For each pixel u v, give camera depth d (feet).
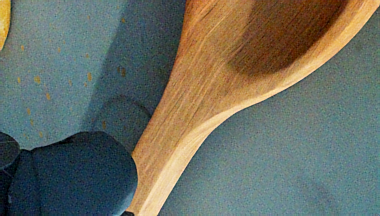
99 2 0.855
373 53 0.528
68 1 0.921
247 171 0.661
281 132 0.618
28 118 1.067
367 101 0.537
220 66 0.600
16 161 0.381
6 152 0.384
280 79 0.536
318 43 0.494
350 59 0.546
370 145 0.539
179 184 0.755
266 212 0.645
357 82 0.543
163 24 0.749
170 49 0.743
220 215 0.702
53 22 0.963
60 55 0.956
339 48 0.495
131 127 0.824
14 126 1.116
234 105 0.591
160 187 0.709
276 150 0.625
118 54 0.831
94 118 0.896
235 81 0.584
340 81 0.557
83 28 0.895
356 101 0.546
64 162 0.392
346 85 0.552
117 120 0.849
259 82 0.558
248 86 0.570
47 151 0.393
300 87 0.593
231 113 0.614
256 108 0.641
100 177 0.397
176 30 0.730
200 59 0.622
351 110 0.551
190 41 0.631
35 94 1.037
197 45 0.623
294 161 0.608
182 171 0.701
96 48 0.873
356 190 0.555
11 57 1.096
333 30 0.480
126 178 0.408
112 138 0.417
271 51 0.553
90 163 0.397
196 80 0.630
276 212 0.634
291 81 0.531
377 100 0.529
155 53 0.767
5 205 0.381
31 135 1.064
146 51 0.781
